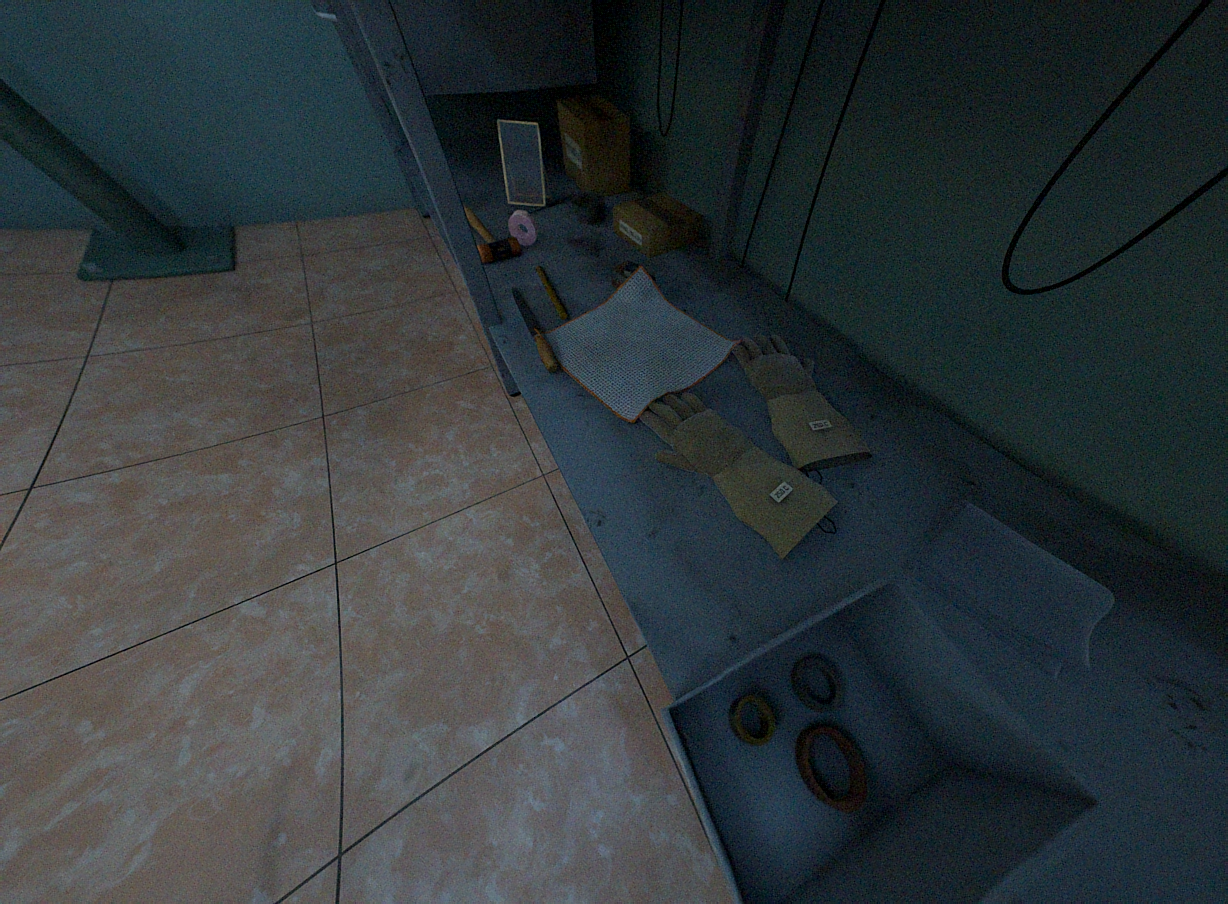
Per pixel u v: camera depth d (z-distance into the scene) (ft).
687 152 3.603
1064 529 1.680
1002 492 1.782
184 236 4.104
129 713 1.831
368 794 1.641
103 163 3.898
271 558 2.216
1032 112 1.772
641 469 1.823
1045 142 1.765
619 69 4.087
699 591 1.484
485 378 3.131
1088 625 1.414
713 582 1.505
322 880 1.523
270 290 3.749
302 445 2.688
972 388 2.263
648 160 4.179
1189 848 1.163
